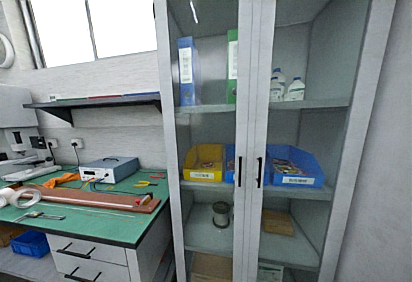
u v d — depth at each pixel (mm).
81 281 549
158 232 783
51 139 1288
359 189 525
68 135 1281
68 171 1172
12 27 1181
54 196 745
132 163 1046
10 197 652
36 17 1267
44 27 1272
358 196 529
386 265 436
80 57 1263
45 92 1229
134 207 628
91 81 1112
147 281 589
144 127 1104
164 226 860
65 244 589
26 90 1174
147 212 601
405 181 391
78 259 594
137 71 1017
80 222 567
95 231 518
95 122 1189
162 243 834
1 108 1044
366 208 499
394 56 419
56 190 811
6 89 1067
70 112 1215
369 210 488
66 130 1273
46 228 544
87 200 696
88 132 1227
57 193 776
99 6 1099
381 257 450
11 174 1028
